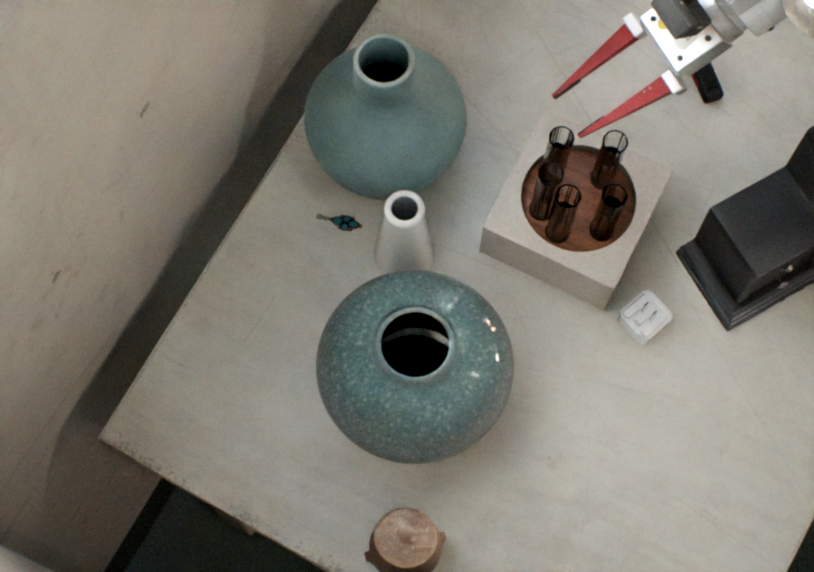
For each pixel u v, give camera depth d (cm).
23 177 121.3
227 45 150.8
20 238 127.0
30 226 127.8
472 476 158.9
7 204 121.0
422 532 147.2
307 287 164.7
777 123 170.7
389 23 173.9
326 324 153.3
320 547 156.6
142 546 227.8
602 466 159.3
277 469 158.9
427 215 167.2
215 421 160.3
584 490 158.5
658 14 136.5
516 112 170.8
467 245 166.2
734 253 155.5
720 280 163.1
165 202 158.1
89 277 148.0
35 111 117.0
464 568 156.1
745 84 172.1
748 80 172.2
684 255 164.5
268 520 157.4
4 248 124.9
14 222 124.2
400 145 154.9
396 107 151.7
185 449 159.4
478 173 168.6
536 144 160.4
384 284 151.7
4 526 161.9
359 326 149.2
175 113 147.0
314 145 158.6
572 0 175.0
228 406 160.8
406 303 149.1
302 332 163.2
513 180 159.2
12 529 165.1
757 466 159.3
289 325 163.4
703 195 168.1
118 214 146.7
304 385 161.5
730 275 159.8
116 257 152.5
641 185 159.1
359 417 148.3
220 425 160.2
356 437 150.4
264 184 168.1
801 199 155.8
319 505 157.9
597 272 156.3
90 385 165.7
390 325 162.4
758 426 160.6
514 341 163.1
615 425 160.5
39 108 117.4
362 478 158.7
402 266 160.3
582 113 170.8
